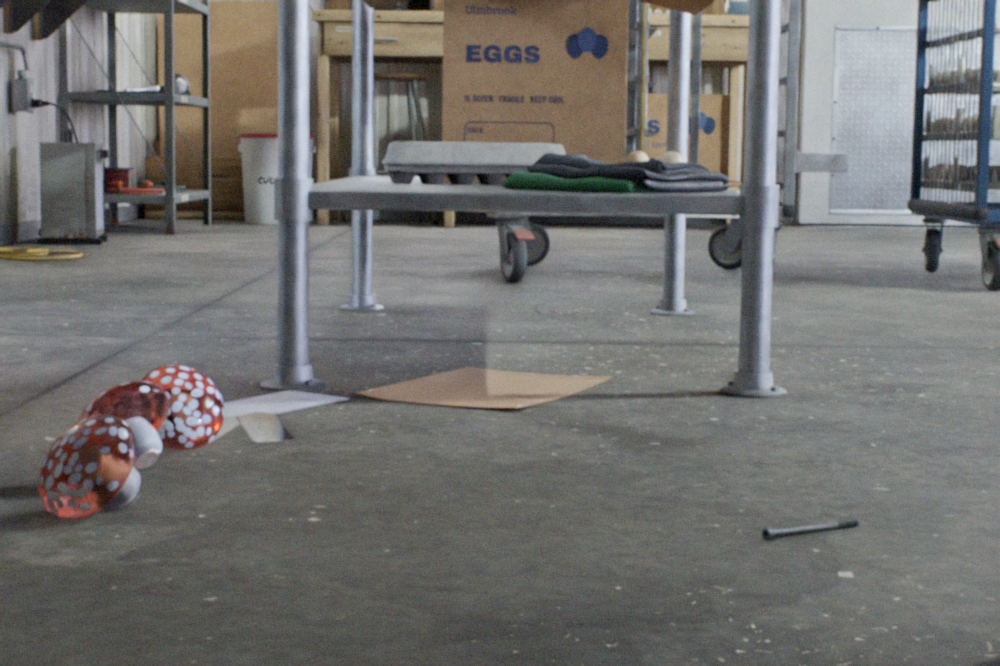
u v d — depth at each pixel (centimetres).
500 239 399.3
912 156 449.5
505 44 278.1
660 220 723.8
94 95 580.6
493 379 230.6
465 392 218.0
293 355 219.6
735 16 654.9
